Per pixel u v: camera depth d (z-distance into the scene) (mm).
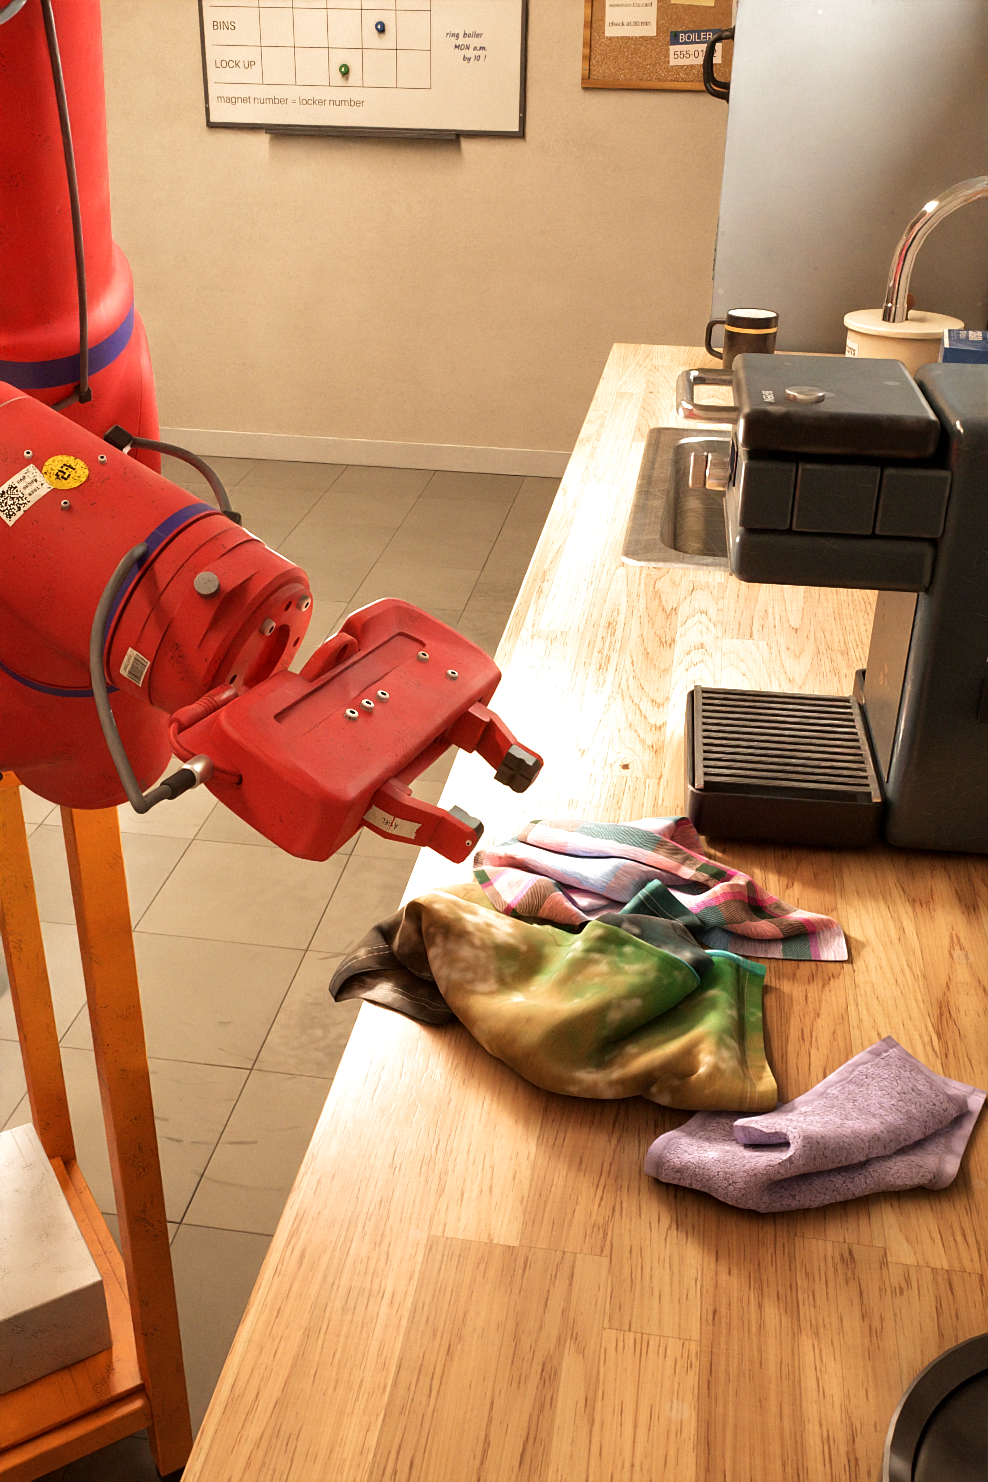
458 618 3695
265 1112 2044
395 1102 743
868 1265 652
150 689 671
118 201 4623
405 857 2660
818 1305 631
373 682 687
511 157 4379
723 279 2367
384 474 4806
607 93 4256
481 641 3565
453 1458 562
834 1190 679
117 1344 1508
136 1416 1457
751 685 1207
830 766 985
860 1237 667
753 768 980
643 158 4322
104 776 813
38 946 1616
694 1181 675
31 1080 1685
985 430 827
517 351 4644
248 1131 2009
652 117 4267
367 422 4829
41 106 874
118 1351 1500
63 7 835
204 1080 2103
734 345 2186
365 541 4210
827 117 2234
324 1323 618
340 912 2496
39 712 754
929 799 936
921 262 2309
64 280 992
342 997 827
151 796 564
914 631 898
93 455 678
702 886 911
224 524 679
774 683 1212
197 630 647
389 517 4408
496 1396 587
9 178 907
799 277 2348
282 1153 1972
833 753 1004
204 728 614
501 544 4205
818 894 924
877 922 897
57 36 846
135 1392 1470
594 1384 593
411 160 4428
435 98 4320
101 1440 1445
